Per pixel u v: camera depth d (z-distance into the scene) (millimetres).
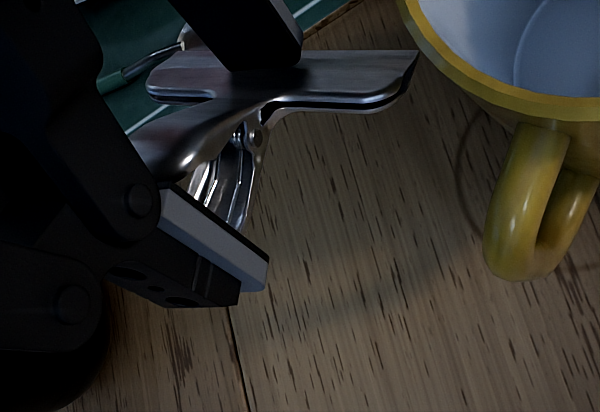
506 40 176
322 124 229
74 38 72
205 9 136
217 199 144
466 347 190
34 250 70
